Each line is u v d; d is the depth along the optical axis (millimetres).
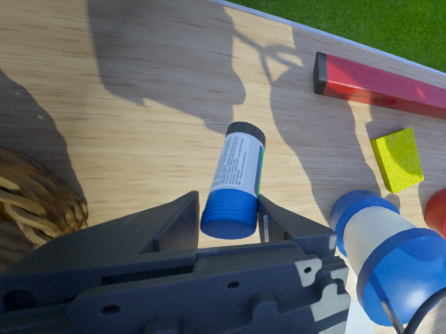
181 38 145
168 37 141
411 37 882
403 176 260
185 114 161
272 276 55
